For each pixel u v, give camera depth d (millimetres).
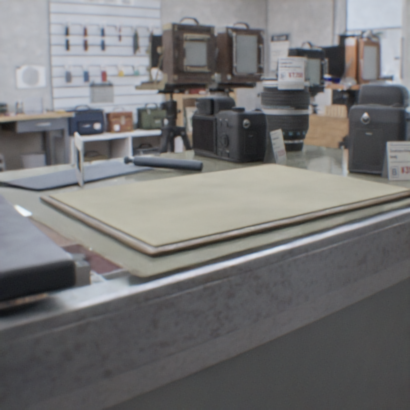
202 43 2219
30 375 241
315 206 425
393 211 466
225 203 438
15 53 4573
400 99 615
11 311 264
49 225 3902
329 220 407
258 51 2397
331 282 380
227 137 695
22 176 617
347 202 437
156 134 5686
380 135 583
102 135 4894
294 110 784
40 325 241
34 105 4322
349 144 606
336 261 379
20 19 4541
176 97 5505
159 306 284
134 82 5377
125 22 5187
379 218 413
